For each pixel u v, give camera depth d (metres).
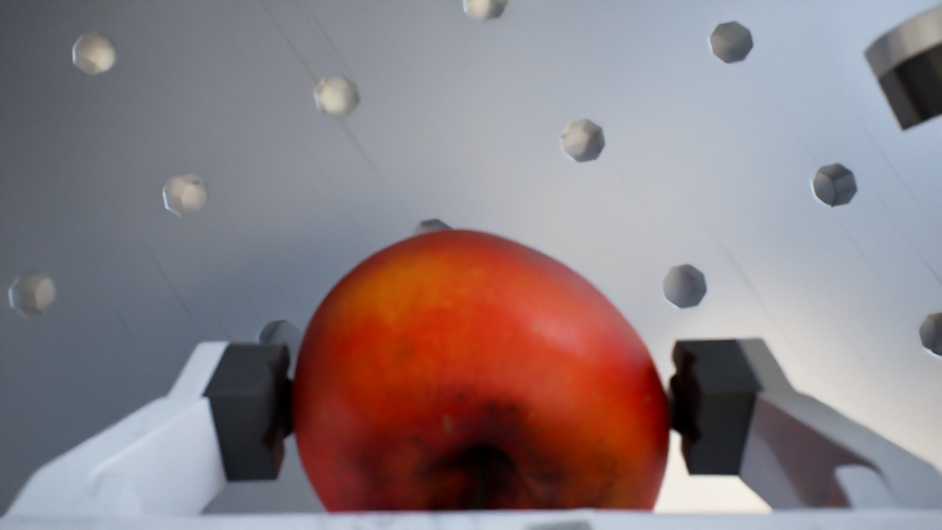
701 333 0.205
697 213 0.208
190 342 0.207
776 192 0.208
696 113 0.210
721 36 0.224
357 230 0.209
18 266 0.210
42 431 0.206
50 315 0.208
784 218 0.207
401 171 0.210
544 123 0.211
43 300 0.221
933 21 0.103
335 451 0.112
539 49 0.213
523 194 0.209
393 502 0.113
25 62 0.214
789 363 0.204
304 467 0.122
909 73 0.106
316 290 0.208
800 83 0.211
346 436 0.110
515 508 0.116
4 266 0.210
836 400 0.203
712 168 0.209
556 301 0.112
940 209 0.207
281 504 0.203
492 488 0.119
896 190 0.208
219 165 0.211
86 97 0.213
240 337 0.207
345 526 0.080
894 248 0.206
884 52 0.109
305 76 0.213
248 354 0.123
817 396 0.203
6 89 0.214
